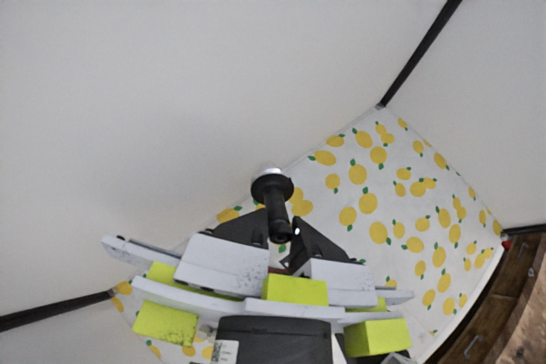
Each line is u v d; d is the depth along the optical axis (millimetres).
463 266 369
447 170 466
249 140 235
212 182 264
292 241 155
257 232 127
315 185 437
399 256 383
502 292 499
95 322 233
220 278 83
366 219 412
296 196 427
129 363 212
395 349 65
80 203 118
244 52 118
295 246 142
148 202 192
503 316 413
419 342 292
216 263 90
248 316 70
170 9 63
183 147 164
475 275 357
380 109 523
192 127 151
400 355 223
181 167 186
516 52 177
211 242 99
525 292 395
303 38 137
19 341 106
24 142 58
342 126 477
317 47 157
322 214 414
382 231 403
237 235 114
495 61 217
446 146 449
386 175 452
